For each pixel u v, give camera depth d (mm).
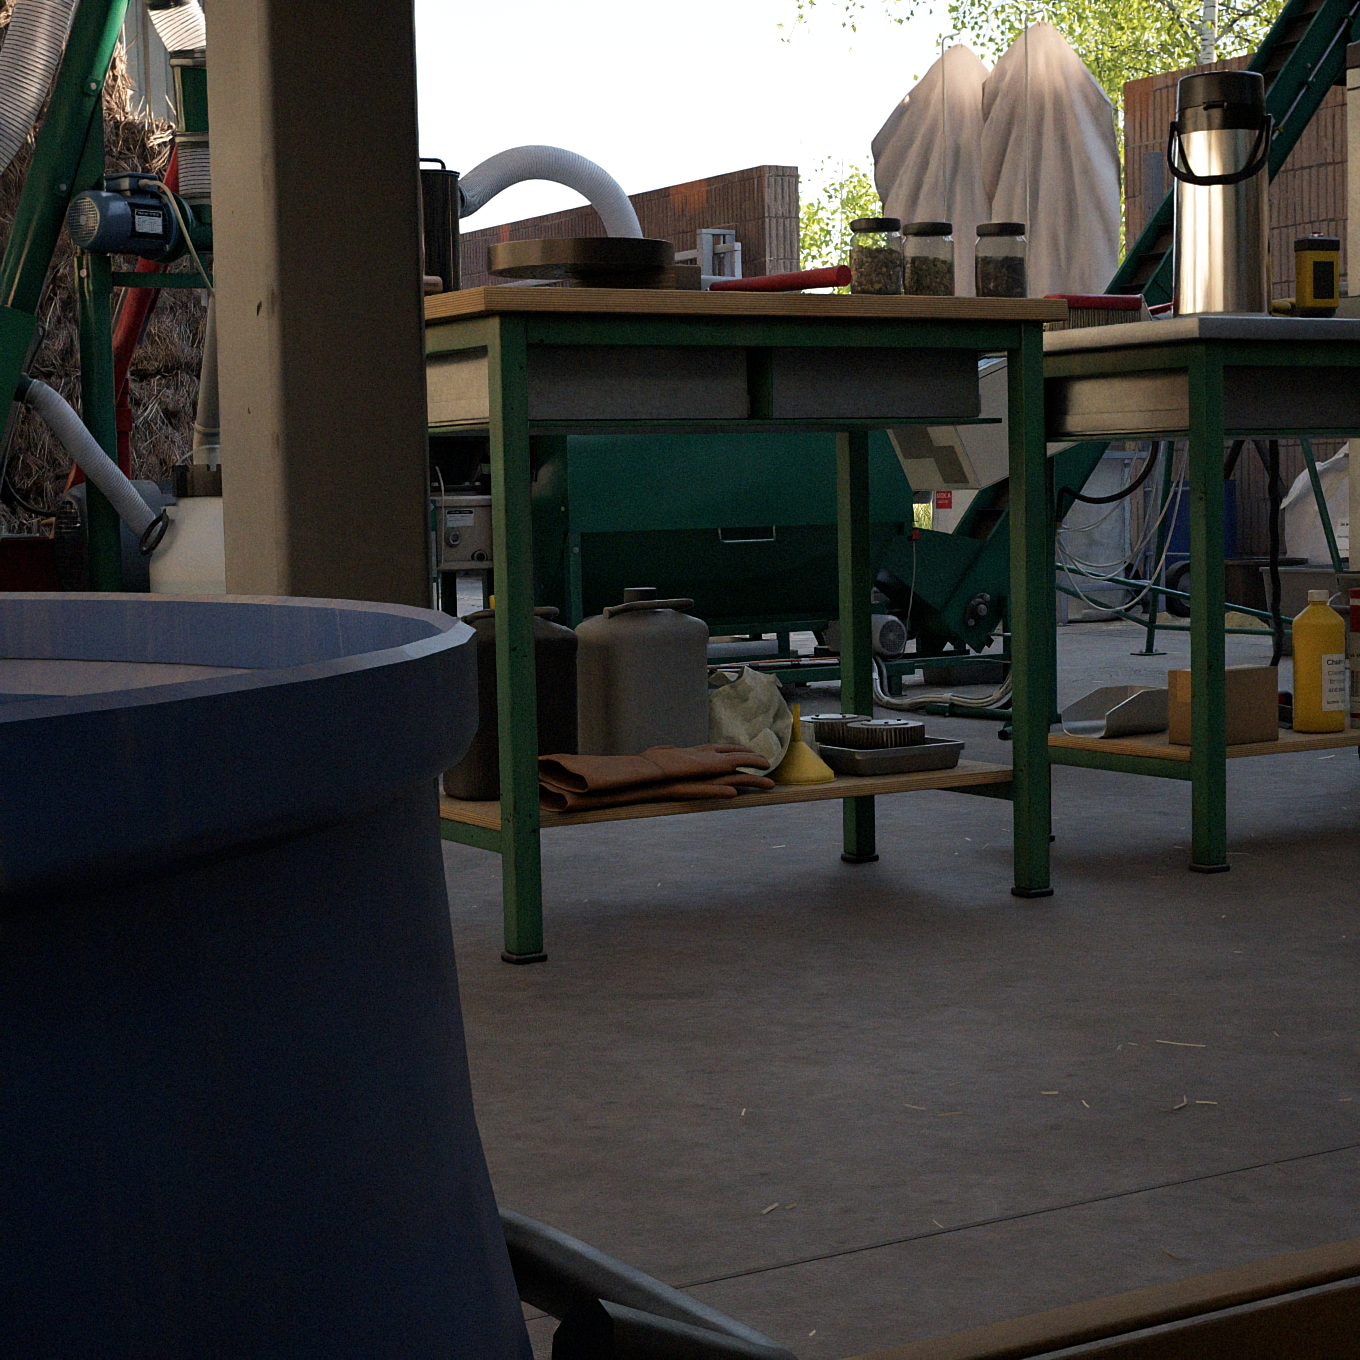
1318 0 8424
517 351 3253
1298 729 4187
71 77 5870
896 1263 1999
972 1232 2077
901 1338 1823
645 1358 349
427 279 3607
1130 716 4186
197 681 216
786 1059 2720
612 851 4318
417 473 603
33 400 5752
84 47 5869
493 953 3387
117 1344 208
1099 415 4160
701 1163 2309
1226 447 11999
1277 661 6845
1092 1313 686
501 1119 2489
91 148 5917
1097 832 4410
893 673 7309
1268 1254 2000
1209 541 3887
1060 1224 2093
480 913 3712
